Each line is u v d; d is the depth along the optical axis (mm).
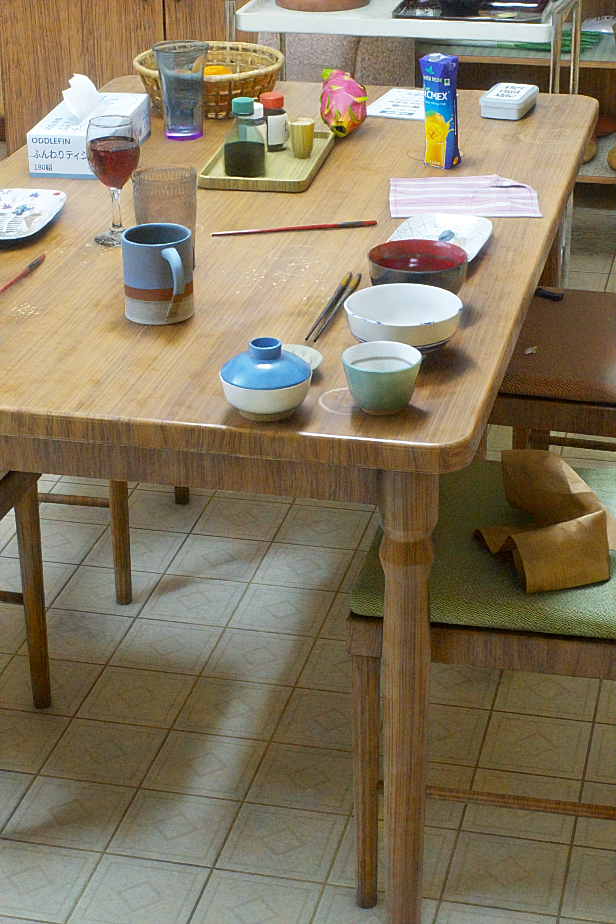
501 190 2640
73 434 1971
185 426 1937
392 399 1927
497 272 2339
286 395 1912
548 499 2284
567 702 2801
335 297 2244
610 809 2245
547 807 2258
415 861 2171
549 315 2985
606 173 4805
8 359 2101
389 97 3105
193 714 2785
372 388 1919
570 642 2143
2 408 1981
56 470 2069
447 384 2020
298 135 2763
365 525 3328
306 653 2938
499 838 2503
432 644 2183
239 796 2597
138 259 2158
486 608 2157
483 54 4738
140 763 2672
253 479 2015
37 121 5094
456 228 2463
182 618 3041
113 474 2054
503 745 2701
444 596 2174
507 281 2309
